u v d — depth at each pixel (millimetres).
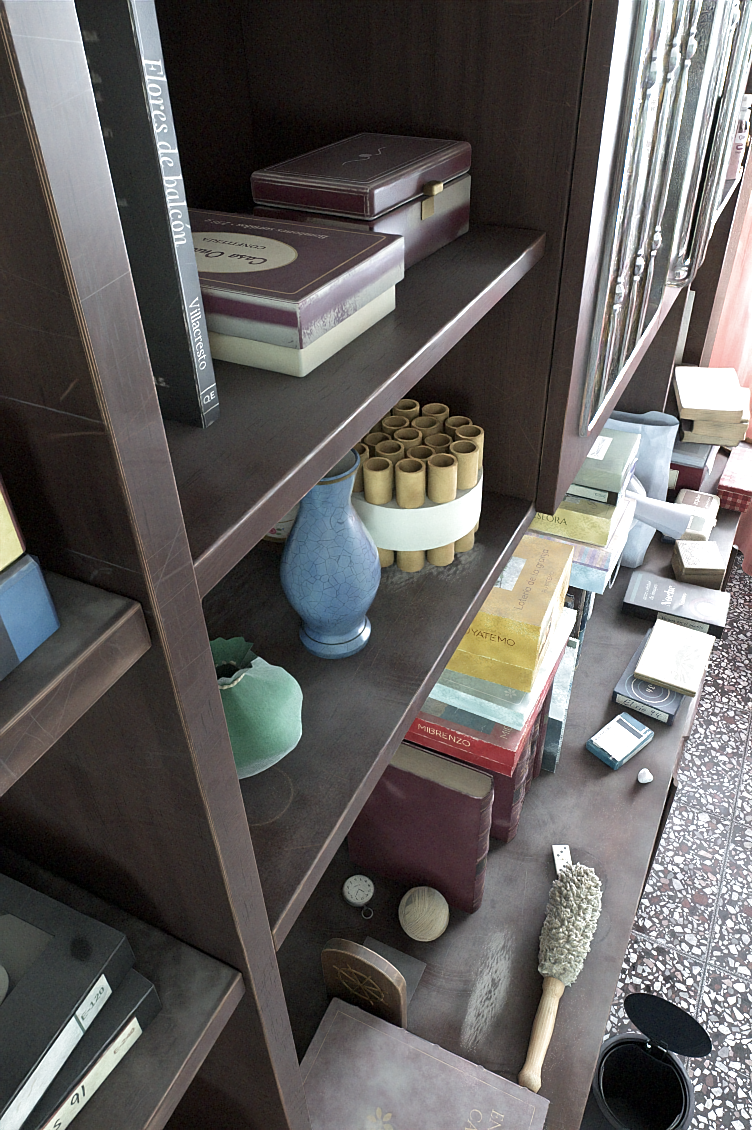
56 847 442
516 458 718
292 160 534
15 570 231
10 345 223
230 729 478
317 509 519
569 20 516
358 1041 961
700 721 2344
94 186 198
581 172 566
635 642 1585
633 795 1313
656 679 1448
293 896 447
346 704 555
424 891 1131
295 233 472
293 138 644
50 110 181
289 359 414
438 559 663
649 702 1427
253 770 500
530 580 1008
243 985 424
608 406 856
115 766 348
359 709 551
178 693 290
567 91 539
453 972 1103
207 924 404
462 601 634
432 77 572
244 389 409
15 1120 337
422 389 722
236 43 613
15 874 465
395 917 1166
